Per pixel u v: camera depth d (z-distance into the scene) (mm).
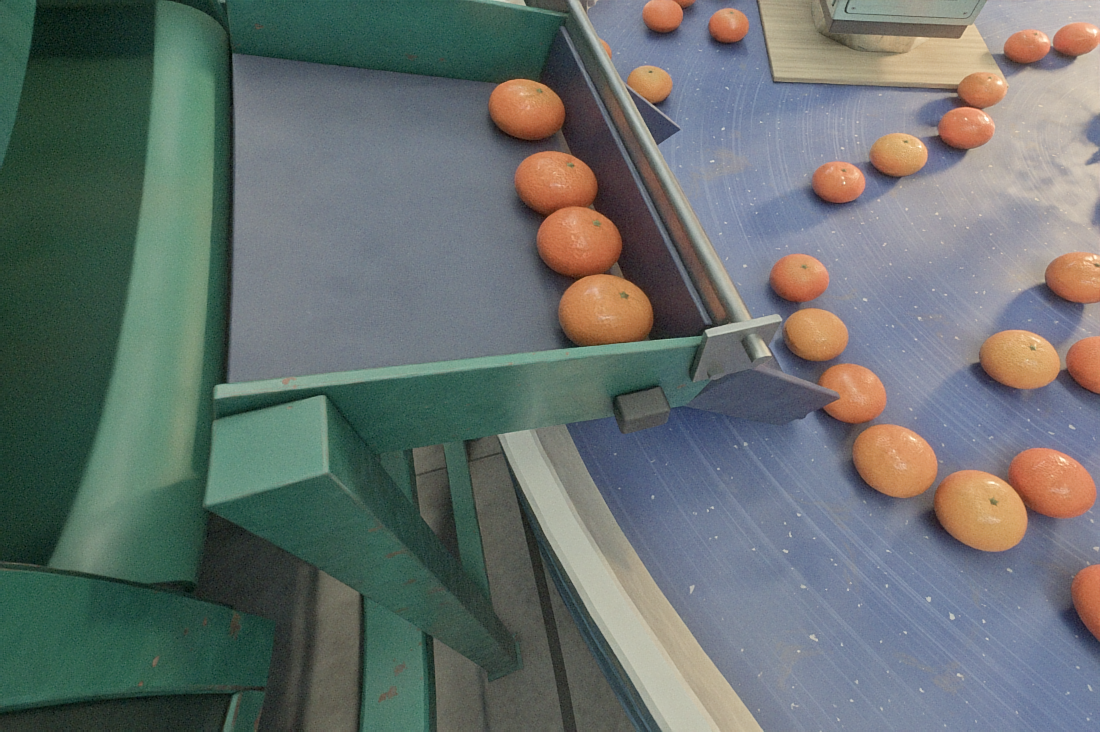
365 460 344
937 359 721
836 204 864
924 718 521
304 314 408
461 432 386
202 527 335
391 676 767
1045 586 586
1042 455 613
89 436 331
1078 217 884
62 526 309
